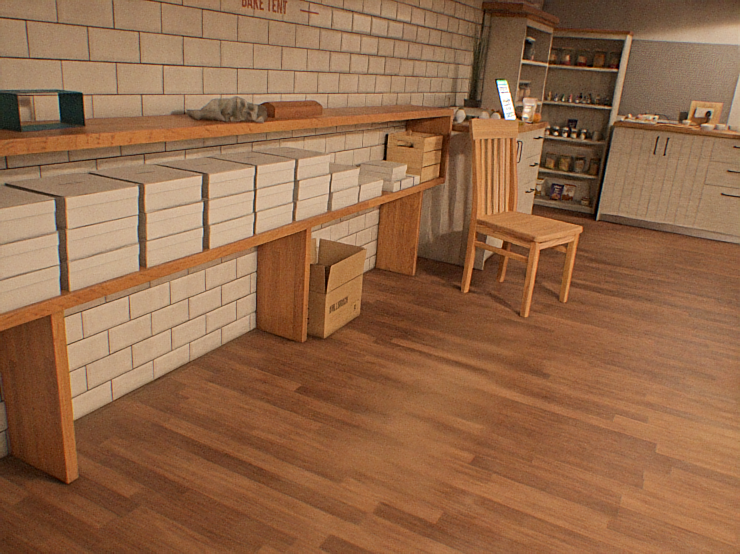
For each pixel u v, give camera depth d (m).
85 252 1.742
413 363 2.807
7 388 1.893
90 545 1.652
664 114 6.048
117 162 2.108
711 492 2.073
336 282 2.967
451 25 4.328
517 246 4.856
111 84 2.020
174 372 2.565
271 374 2.611
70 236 1.683
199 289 2.611
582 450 2.251
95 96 1.981
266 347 2.848
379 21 3.446
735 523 1.933
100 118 1.993
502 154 3.699
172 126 1.937
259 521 1.784
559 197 6.426
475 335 3.158
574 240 3.587
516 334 3.210
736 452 2.315
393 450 2.162
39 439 1.882
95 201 1.726
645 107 6.121
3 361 1.865
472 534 1.800
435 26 4.102
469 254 3.668
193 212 2.075
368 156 3.672
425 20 3.953
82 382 2.177
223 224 2.217
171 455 2.042
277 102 2.482
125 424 2.188
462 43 4.577
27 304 1.615
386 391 2.549
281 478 1.973
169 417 2.250
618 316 3.569
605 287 4.054
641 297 3.918
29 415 1.874
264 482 1.949
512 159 3.767
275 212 2.495
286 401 2.416
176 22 2.200
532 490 2.012
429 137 3.733
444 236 4.260
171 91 2.249
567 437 2.325
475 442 2.247
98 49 1.952
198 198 2.093
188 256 2.093
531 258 3.344
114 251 1.823
